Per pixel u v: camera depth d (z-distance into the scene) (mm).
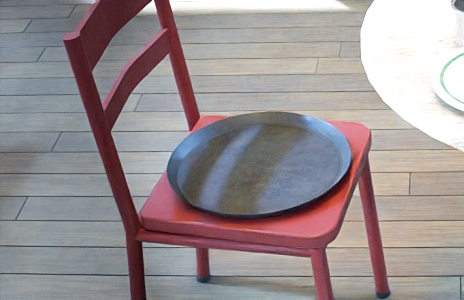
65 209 2821
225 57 3518
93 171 2971
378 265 2458
